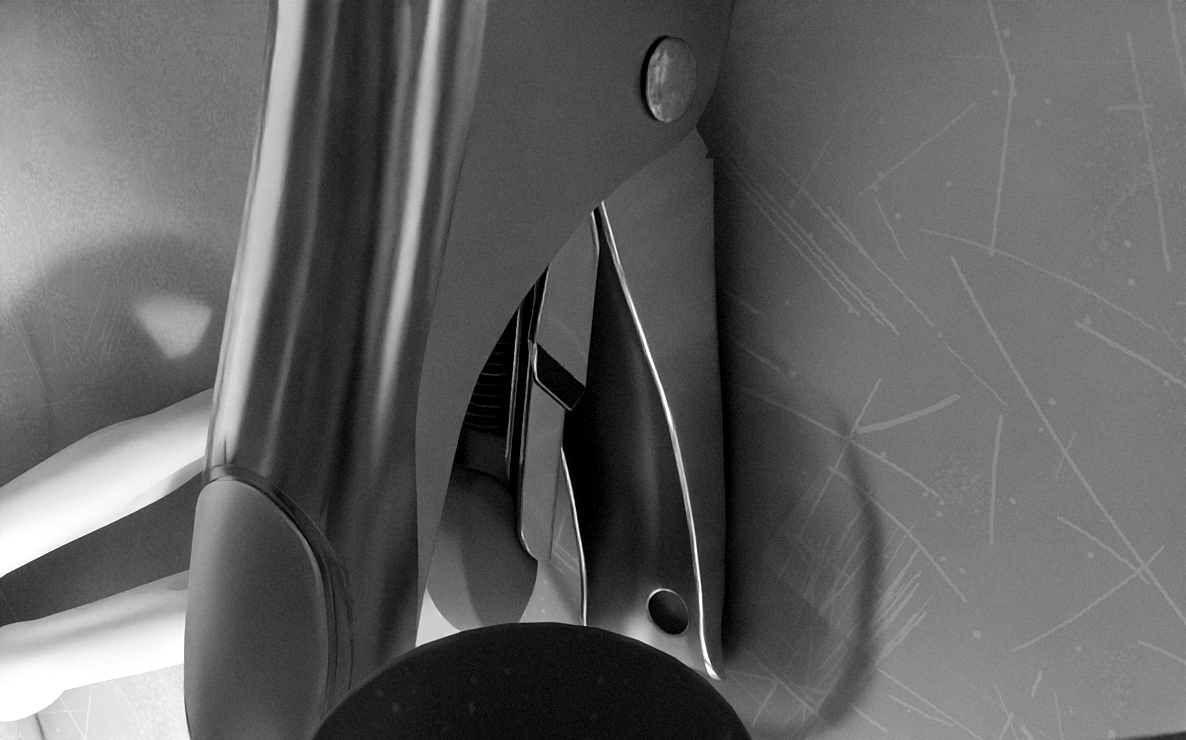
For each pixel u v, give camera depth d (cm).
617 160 19.8
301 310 17.1
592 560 25.7
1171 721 23.1
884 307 22.7
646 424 24.9
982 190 21.4
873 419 23.5
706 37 20.9
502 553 20.8
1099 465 22.1
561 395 20.8
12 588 34.7
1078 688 23.6
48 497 28.7
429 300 17.5
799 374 23.8
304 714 17.8
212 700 17.9
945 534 23.6
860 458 23.8
